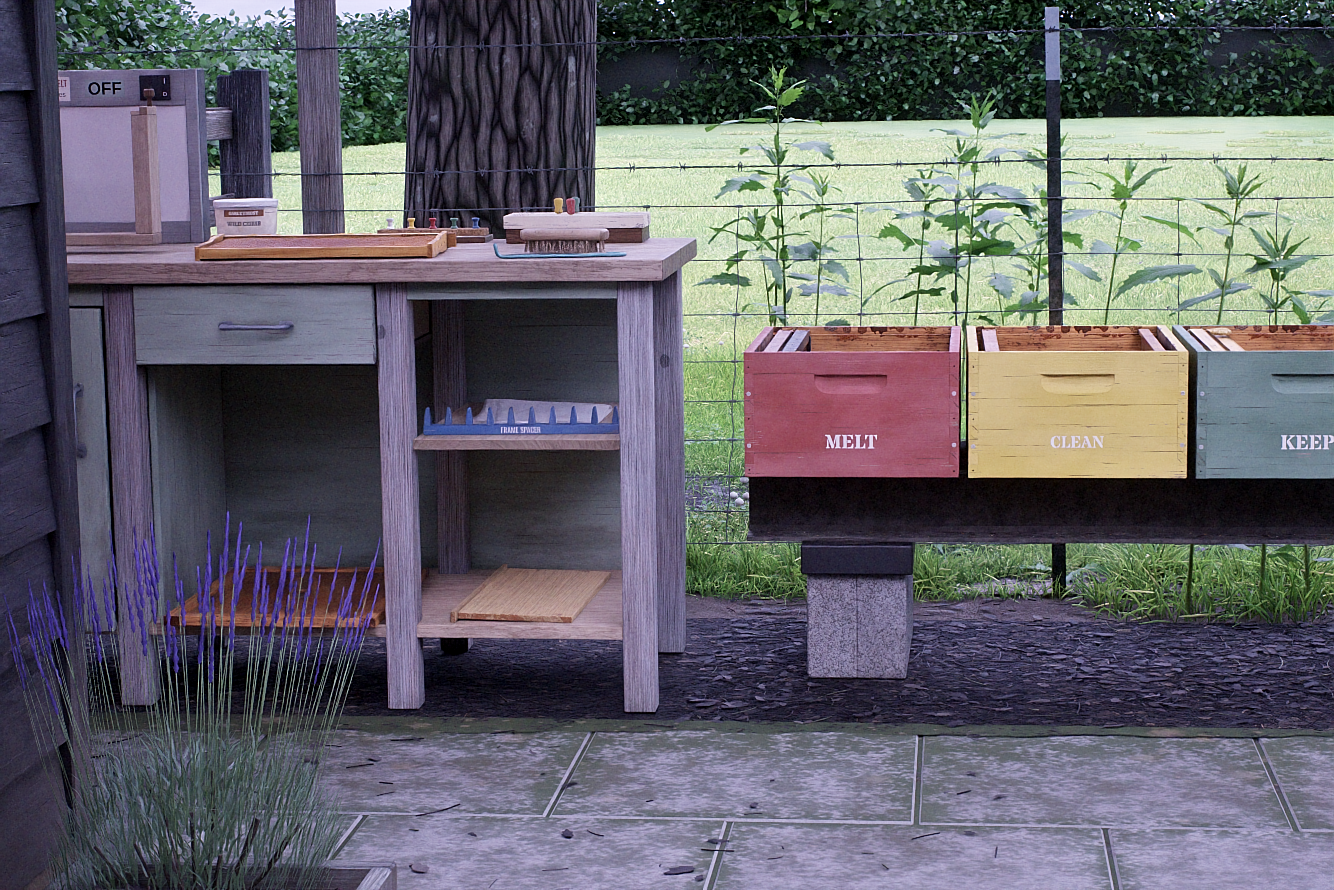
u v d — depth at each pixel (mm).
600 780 4392
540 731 4723
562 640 5492
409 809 4237
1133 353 4853
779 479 5144
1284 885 3778
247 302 4801
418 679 4894
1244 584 5745
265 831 3451
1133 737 4630
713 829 4097
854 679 5102
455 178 6759
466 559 5373
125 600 4931
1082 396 4875
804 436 4946
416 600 4875
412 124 6861
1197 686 5003
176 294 4814
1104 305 12205
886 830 4082
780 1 48180
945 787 4325
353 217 20122
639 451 4777
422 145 6818
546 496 5389
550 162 6774
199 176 5334
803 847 3999
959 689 5007
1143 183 6787
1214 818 4125
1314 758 4471
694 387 9719
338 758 4561
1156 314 11897
